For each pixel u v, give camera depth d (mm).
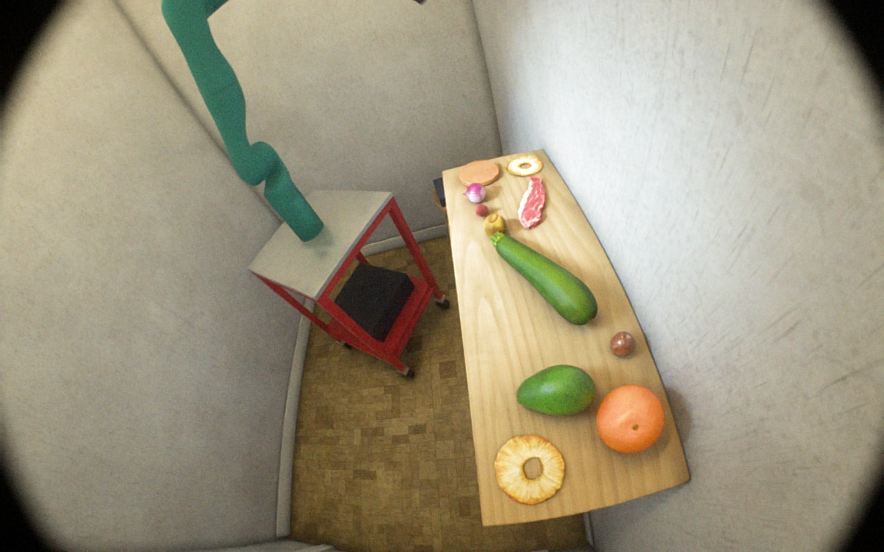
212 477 717
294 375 1336
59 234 386
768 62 72
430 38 835
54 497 228
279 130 1059
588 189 408
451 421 1087
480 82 989
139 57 568
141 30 526
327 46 811
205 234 959
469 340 384
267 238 1357
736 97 103
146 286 671
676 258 224
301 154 1177
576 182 452
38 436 248
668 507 249
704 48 109
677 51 133
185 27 290
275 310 1328
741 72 91
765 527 97
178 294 798
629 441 207
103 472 377
